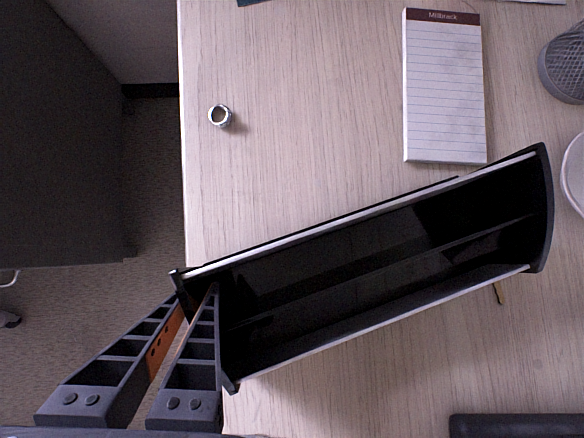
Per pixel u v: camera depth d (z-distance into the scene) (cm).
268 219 27.5
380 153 29.0
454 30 30.2
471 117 29.2
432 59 29.7
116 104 103.7
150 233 116.0
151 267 114.6
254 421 25.5
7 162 59.0
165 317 15.7
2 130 58.4
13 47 62.3
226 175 27.7
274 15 29.9
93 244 85.2
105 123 95.7
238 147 28.1
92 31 85.9
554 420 25.2
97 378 13.0
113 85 102.5
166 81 112.2
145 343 14.1
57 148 73.3
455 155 28.7
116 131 102.5
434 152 28.5
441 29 30.1
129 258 114.4
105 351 13.2
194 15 29.3
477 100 29.5
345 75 29.7
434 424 26.5
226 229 27.1
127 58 98.2
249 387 25.7
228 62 29.0
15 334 108.6
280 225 27.5
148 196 117.6
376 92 29.7
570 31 28.2
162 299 113.5
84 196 82.6
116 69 103.2
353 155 28.8
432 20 30.2
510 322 28.0
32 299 110.4
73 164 78.8
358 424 26.0
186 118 28.1
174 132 121.2
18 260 60.2
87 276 112.6
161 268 114.8
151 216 116.8
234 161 27.9
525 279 28.6
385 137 29.2
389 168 28.9
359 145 28.9
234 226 27.2
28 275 111.2
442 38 30.0
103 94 95.6
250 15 29.7
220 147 28.0
